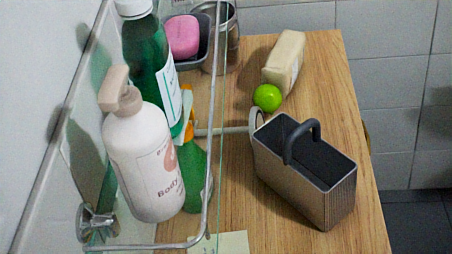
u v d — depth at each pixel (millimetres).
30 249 467
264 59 1224
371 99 1560
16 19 493
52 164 521
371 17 1378
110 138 513
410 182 1794
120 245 529
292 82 1104
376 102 1567
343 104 1084
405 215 1745
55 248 517
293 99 1113
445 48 1431
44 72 544
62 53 593
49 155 526
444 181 1783
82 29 660
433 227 1701
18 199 473
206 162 597
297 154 973
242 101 1127
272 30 1418
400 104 1568
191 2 909
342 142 1008
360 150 988
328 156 889
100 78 684
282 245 859
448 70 1478
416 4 1347
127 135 507
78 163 590
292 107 1095
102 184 667
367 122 1621
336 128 1037
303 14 1381
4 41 468
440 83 1510
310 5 1362
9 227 454
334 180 912
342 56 1200
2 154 451
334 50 1219
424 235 1683
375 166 1749
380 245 839
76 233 569
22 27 503
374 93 1545
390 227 1719
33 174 504
